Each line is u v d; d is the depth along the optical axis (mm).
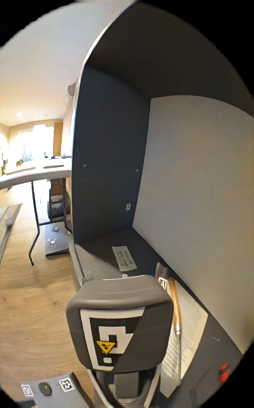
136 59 105
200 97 112
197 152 186
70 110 2020
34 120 3331
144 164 371
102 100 208
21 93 1037
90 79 163
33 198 627
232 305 79
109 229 411
